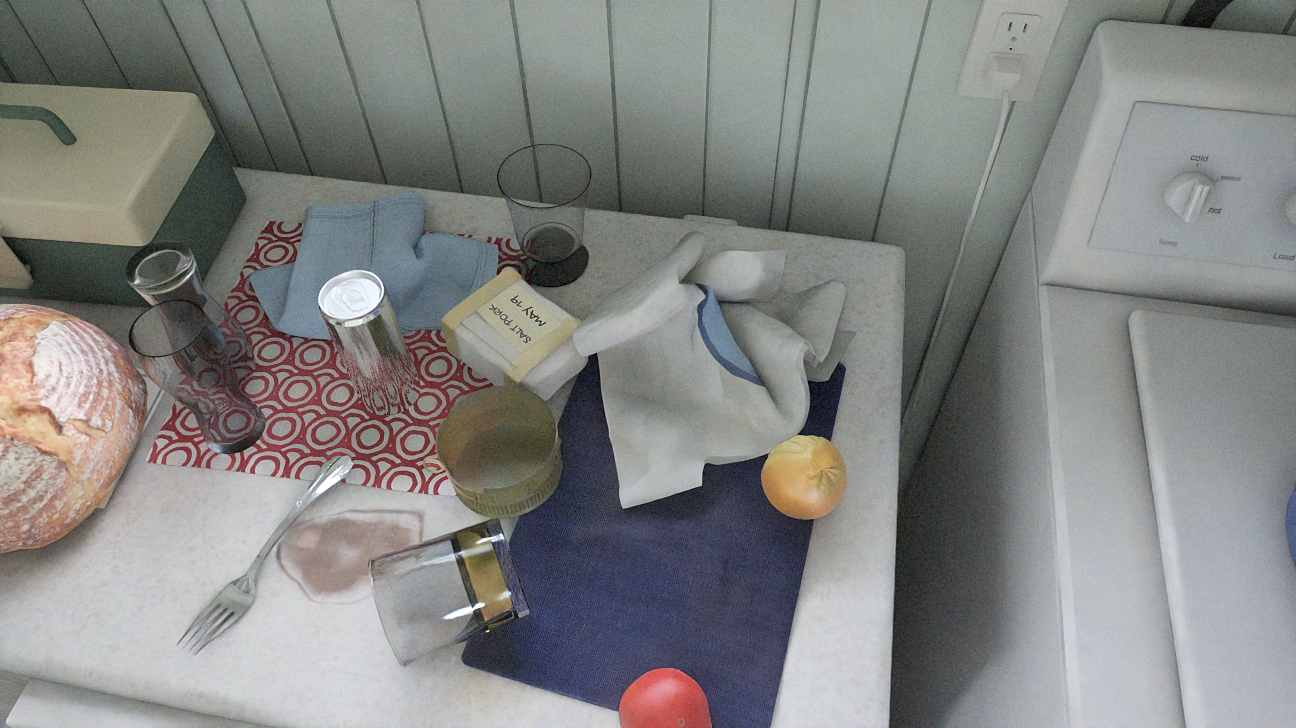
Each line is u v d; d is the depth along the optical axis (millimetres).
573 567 726
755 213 1054
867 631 692
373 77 1006
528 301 824
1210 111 718
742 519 746
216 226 930
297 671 687
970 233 1018
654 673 621
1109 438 730
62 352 755
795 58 888
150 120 860
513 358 787
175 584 730
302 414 822
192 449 803
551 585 717
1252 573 638
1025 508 777
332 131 1082
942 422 1188
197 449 803
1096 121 742
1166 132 732
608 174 1052
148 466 795
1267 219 752
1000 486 866
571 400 819
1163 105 723
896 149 950
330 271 887
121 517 767
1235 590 631
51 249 844
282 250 942
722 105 947
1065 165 801
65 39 1047
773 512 749
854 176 986
